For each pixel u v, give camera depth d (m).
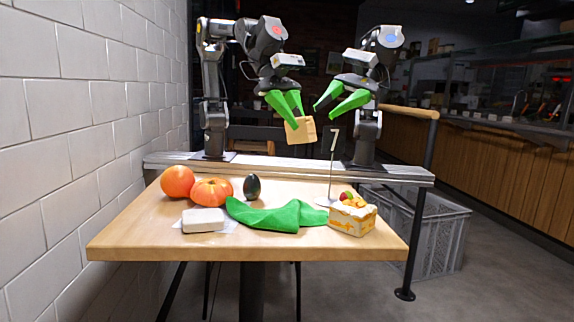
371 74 0.742
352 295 1.625
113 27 0.803
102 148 0.765
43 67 0.543
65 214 0.621
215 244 0.573
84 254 0.697
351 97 0.711
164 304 1.353
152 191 0.827
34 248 0.535
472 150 2.946
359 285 1.712
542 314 1.562
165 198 0.783
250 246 0.574
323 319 1.444
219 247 0.568
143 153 1.052
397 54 0.711
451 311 1.546
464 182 3.043
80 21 0.652
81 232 0.682
